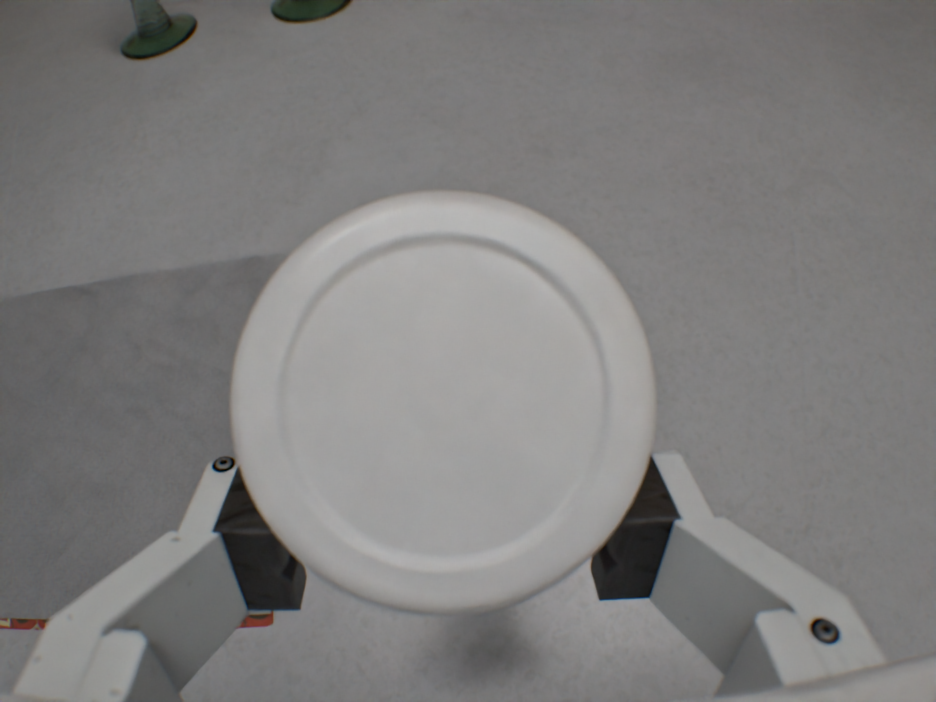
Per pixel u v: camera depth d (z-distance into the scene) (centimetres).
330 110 38.9
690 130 36.7
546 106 38.2
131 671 5.3
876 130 36.9
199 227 33.6
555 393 6.7
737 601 7.0
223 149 37.4
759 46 42.3
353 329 6.6
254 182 35.4
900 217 32.5
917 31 44.8
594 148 35.9
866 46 42.9
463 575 6.3
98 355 28.9
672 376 27.4
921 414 25.8
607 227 32.4
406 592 6.2
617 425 6.6
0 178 37.9
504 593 6.3
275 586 8.0
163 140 38.4
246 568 7.8
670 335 28.6
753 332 28.5
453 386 6.6
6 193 36.9
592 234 32.2
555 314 6.8
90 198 35.7
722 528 7.6
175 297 30.7
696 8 45.4
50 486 25.1
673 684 20.6
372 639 21.9
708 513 7.8
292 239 32.7
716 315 29.1
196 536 7.2
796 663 5.6
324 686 20.9
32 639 21.5
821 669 5.5
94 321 30.1
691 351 28.1
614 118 37.4
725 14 44.9
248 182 35.5
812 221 32.4
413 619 22.2
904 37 44.1
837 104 38.4
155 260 32.4
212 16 47.8
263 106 39.6
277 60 42.8
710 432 25.9
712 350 28.1
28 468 25.6
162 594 6.5
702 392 26.9
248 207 34.3
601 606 22.2
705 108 37.9
